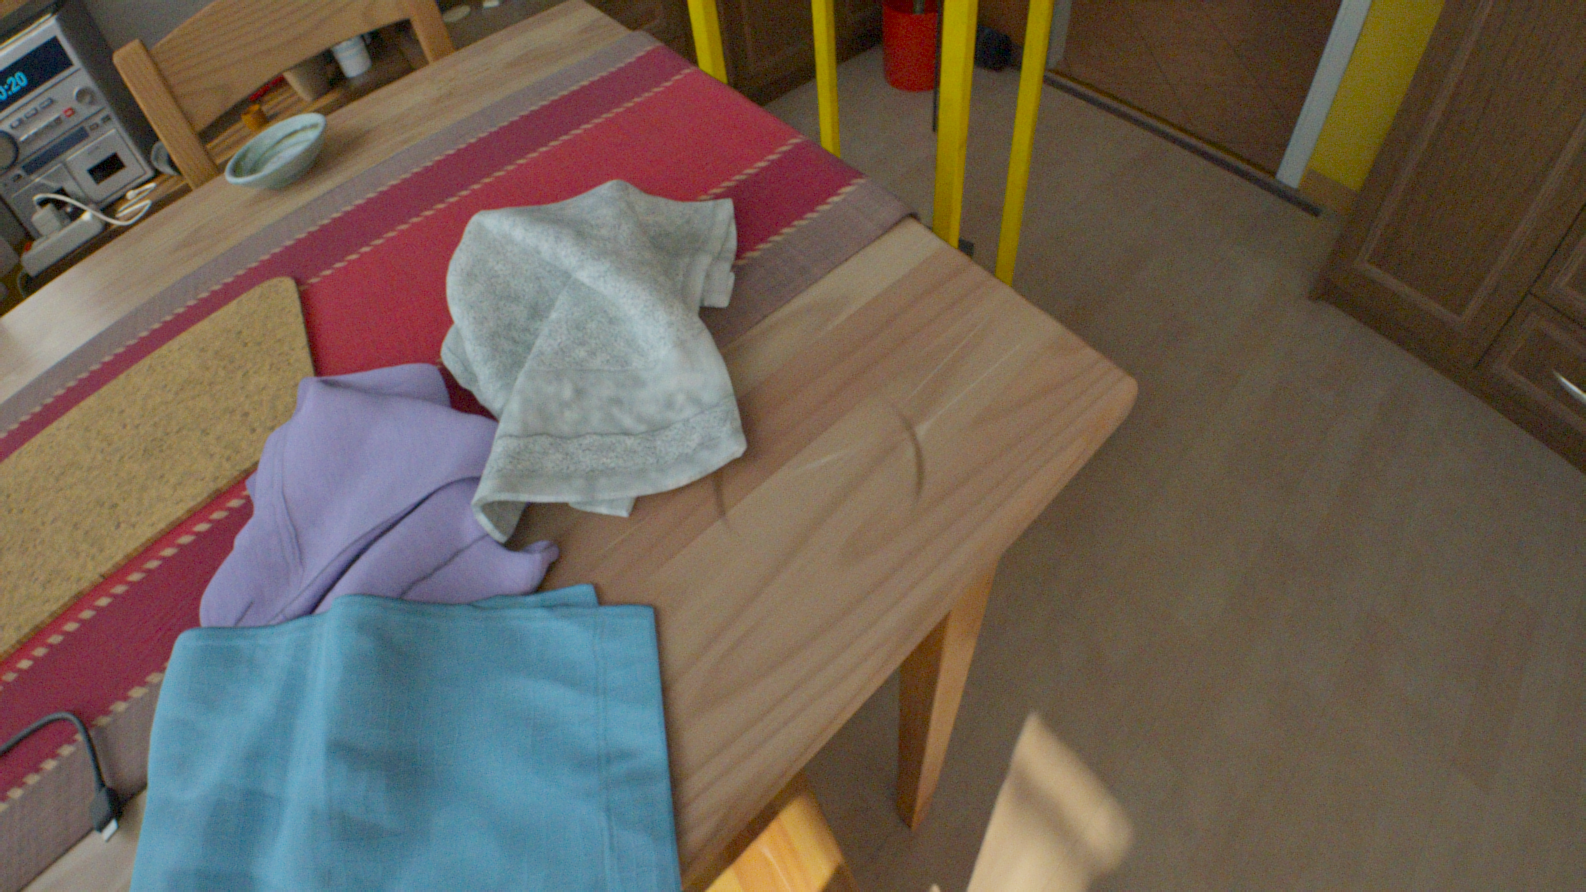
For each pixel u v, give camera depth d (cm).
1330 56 144.3
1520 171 96.3
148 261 47.6
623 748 22.7
